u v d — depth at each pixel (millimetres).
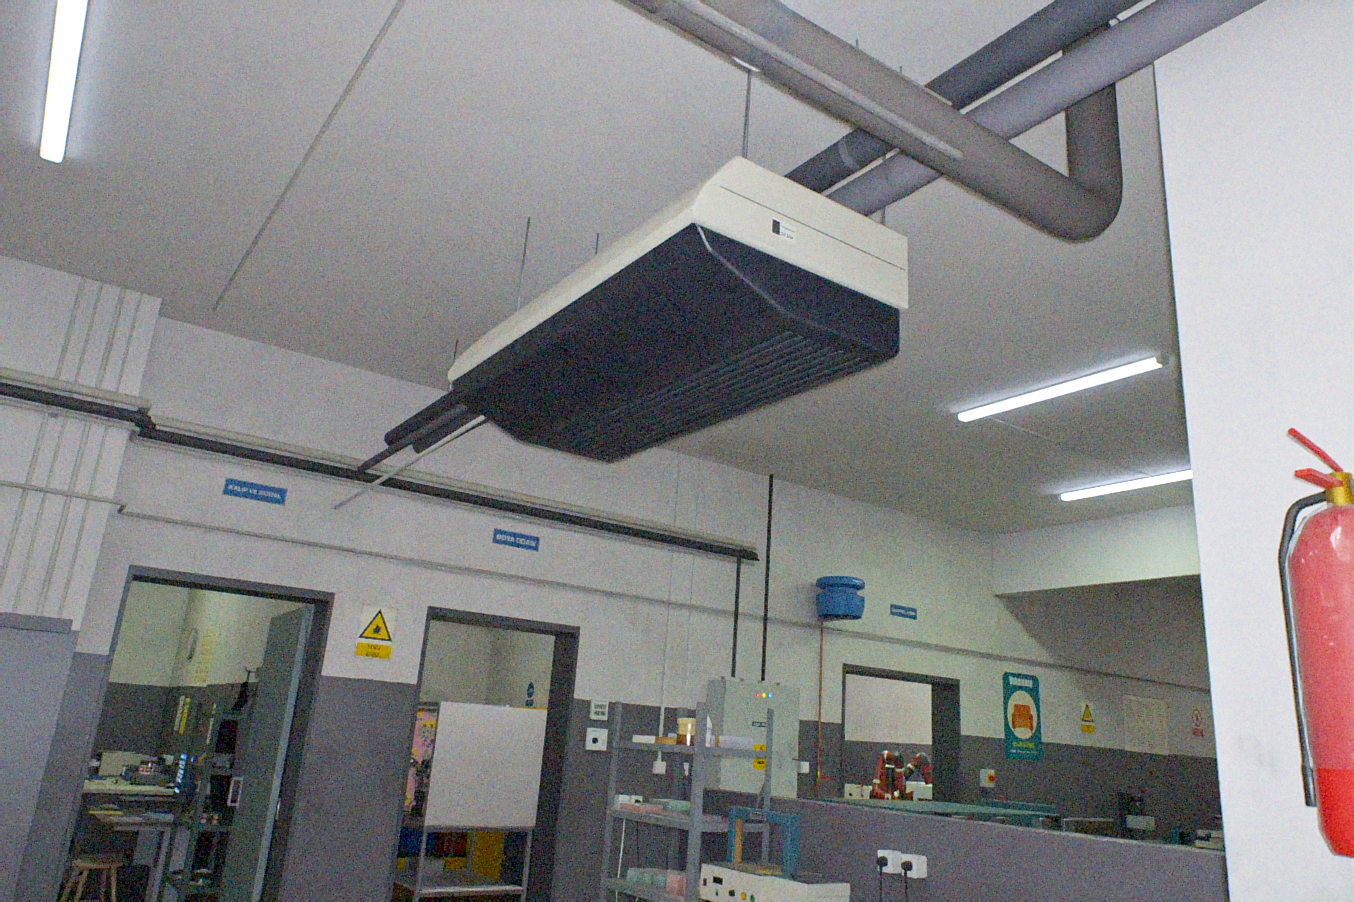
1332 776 1388
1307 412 1702
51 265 4358
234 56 2890
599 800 5665
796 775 6289
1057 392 4920
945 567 7826
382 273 4216
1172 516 6979
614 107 3004
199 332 4928
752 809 3877
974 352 4610
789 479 6970
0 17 2793
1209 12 1943
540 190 3490
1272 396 1758
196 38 2824
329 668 4955
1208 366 1869
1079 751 8330
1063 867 3077
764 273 2350
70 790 4235
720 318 2469
